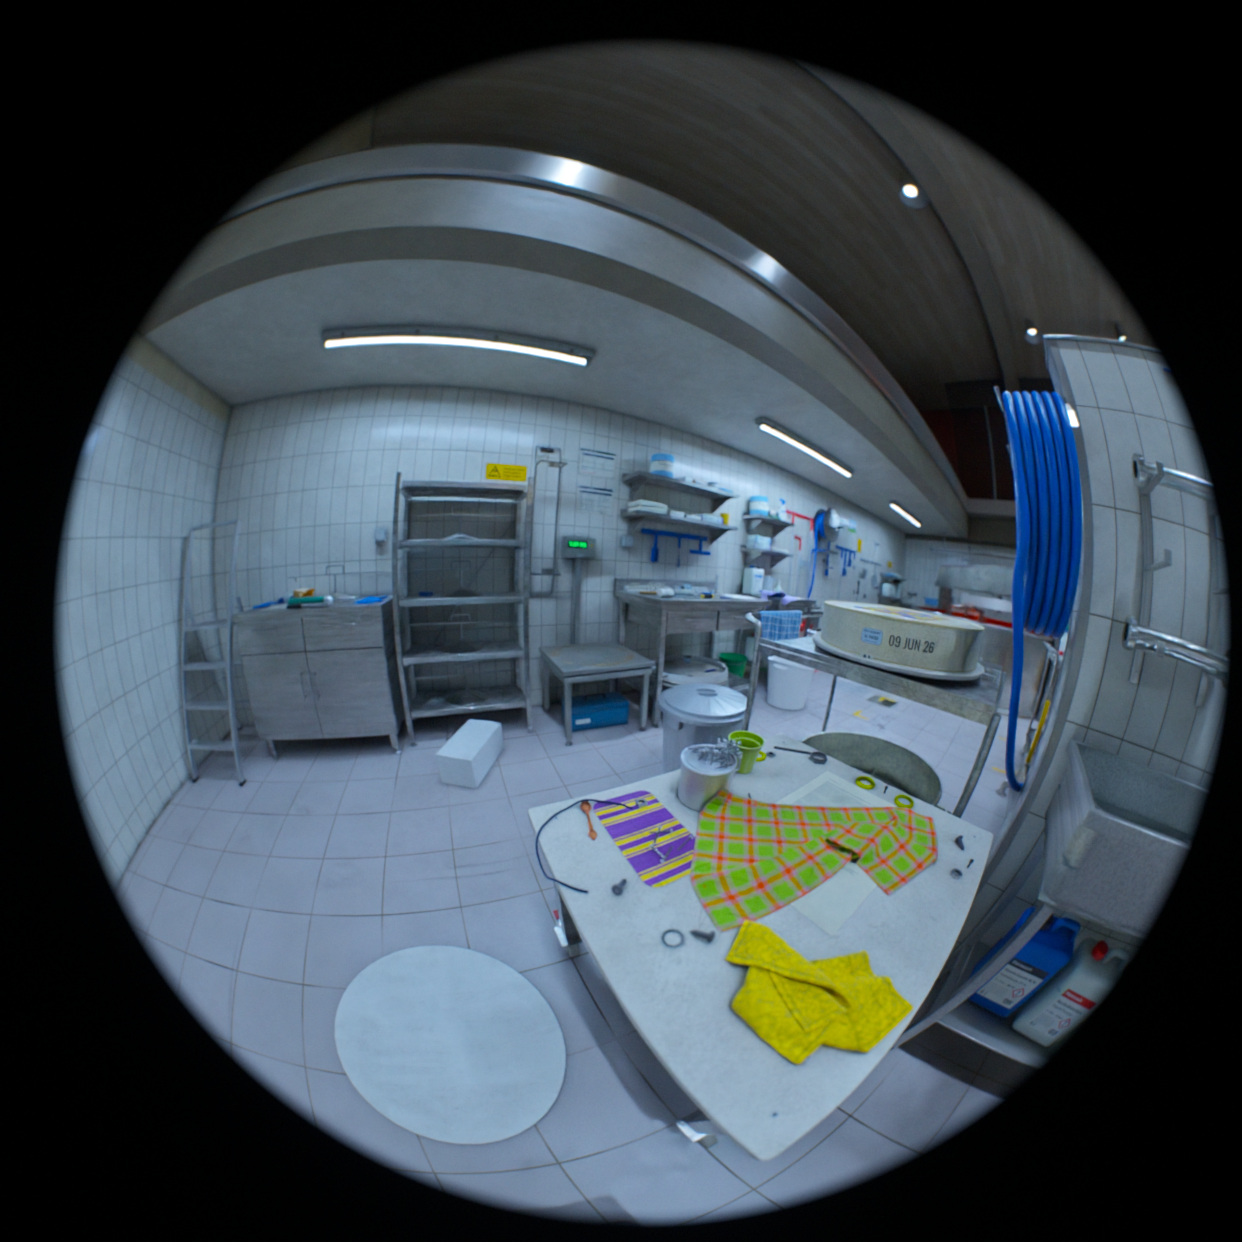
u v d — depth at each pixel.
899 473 2.748
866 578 4.998
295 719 1.254
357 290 0.632
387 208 0.323
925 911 0.312
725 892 0.440
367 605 1.410
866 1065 0.109
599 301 1.108
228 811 0.676
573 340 1.431
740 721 1.399
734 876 0.459
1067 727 0.350
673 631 2.302
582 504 2.467
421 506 1.895
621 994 0.268
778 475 3.470
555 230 0.680
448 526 2.020
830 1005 0.202
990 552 4.206
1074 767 0.259
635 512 2.420
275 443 1.191
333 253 0.357
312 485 1.445
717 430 2.672
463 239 0.584
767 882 0.450
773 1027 0.197
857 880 0.423
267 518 1.297
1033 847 0.359
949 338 2.706
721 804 0.652
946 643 0.697
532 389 1.988
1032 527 0.380
